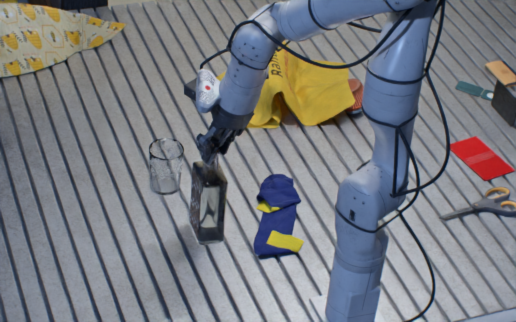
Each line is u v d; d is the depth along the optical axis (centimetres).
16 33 264.1
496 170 250.4
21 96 259.4
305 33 180.4
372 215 188.4
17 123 250.9
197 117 258.1
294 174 244.1
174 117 257.4
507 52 293.2
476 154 254.6
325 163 248.9
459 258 226.0
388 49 175.4
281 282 216.5
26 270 213.3
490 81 282.1
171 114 258.2
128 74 270.2
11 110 255.2
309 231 229.2
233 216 233.0
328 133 257.1
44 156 244.0
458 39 296.3
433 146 256.4
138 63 275.5
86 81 266.4
